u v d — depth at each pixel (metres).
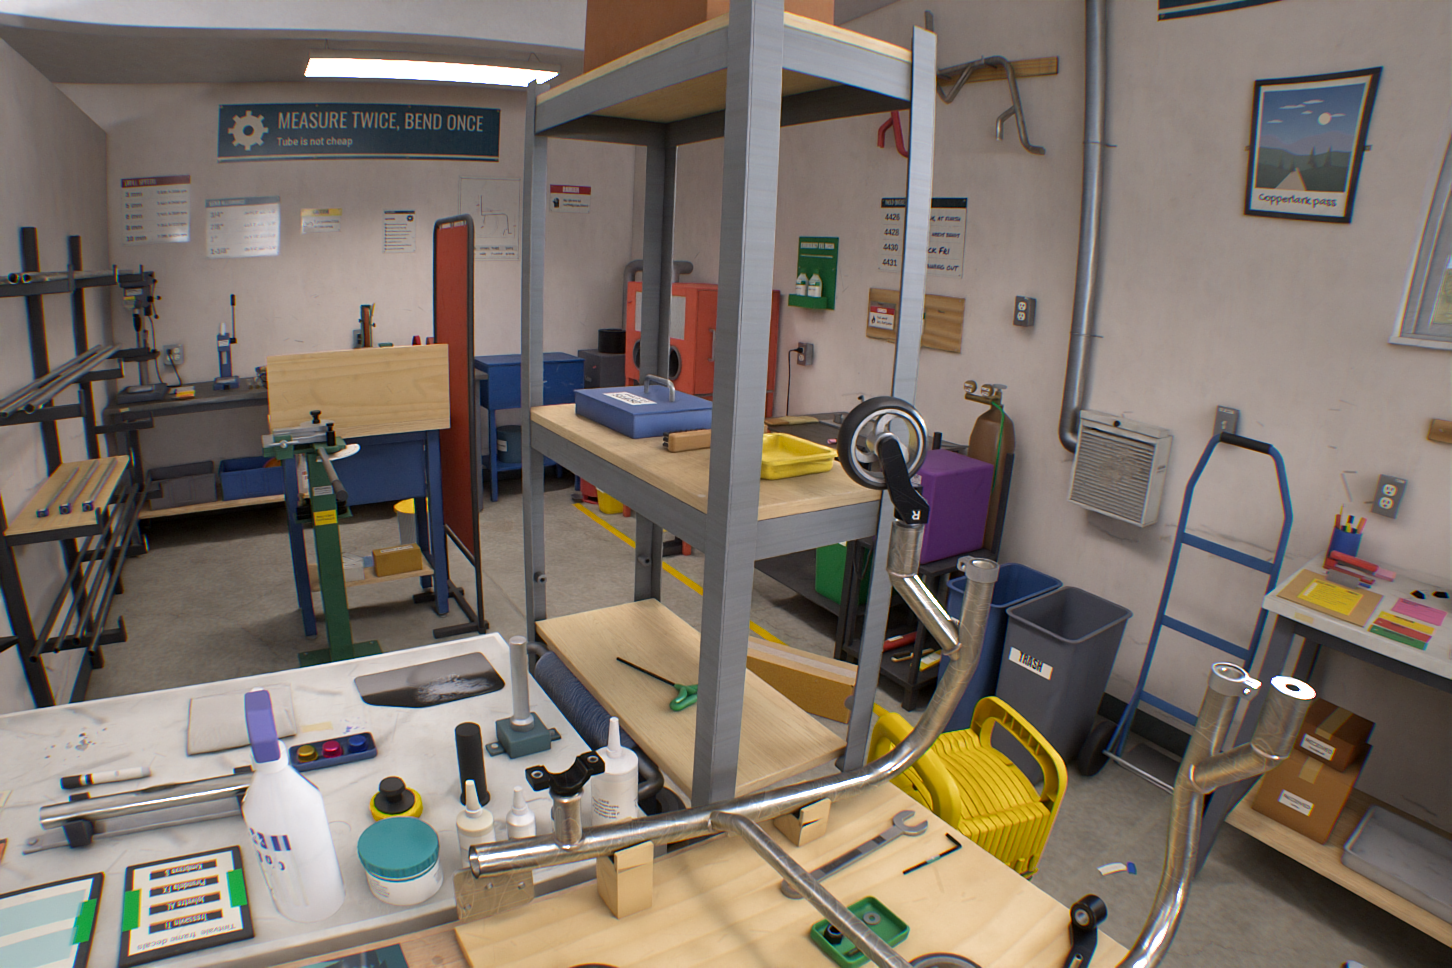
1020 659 2.264
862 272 3.543
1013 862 1.202
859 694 0.973
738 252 0.710
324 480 2.601
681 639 1.322
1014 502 2.974
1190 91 2.038
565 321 5.332
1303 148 1.770
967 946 0.674
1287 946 1.518
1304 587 1.605
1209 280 2.133
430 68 3.261
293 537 2.902
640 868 0.711
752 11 0.638
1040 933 0.680
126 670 2.615
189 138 3.720
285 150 4.045
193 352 4.097
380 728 1.041
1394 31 1.546
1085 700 2.287
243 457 4.428
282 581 3.575
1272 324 1.968
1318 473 1.896
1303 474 1.939
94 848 0.712
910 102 0.802
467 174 4.685
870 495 0.886
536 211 1.184
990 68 2.693
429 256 4.717
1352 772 1.569
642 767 1.027
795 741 1.039
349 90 4.133
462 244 2.859
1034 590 2.625
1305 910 1.620
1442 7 1.472
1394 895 1.405
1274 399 1.999
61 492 2.065
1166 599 2.165
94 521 1.850
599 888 0.748
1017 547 2.983
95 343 3.304
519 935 0.686
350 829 0.831
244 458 4.261
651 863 0.717
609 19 0.943
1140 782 2.257
